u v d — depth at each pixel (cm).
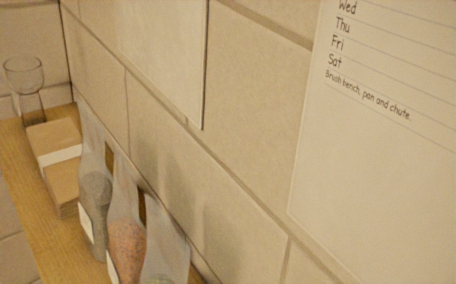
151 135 77.9
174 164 72.0
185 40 57.0
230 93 52.0
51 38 111.0
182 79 60.5
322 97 38.2
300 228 46.6
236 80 50.3
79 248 75.4
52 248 75.1
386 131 33.4
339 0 34.2
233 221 59.1
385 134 33.5
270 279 54.5
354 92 35.1
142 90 76.4
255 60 46.3
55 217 81.1
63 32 118.3
